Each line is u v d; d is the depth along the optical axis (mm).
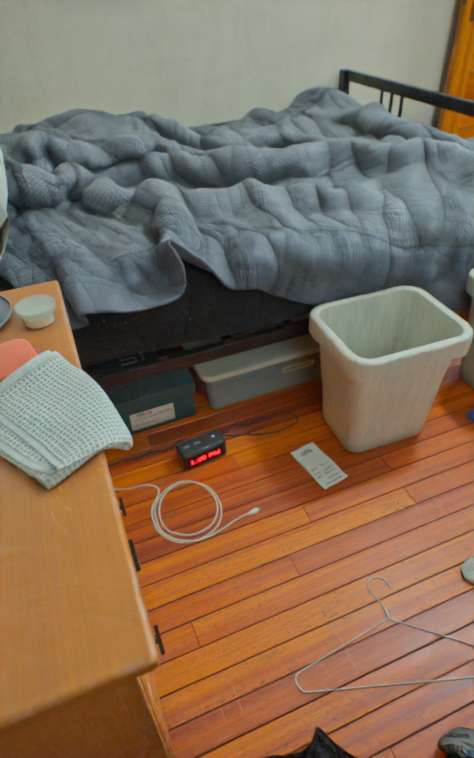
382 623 1054
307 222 1355
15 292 917
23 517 538
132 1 2025
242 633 1050
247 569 1160
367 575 1140
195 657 1017
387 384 1247
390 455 1406
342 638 1034
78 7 1972
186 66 2229
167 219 1257
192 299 1244
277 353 1534
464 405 1548
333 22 2352
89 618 452
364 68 2529
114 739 536
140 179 1631
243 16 2201
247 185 1402
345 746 893
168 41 2150
